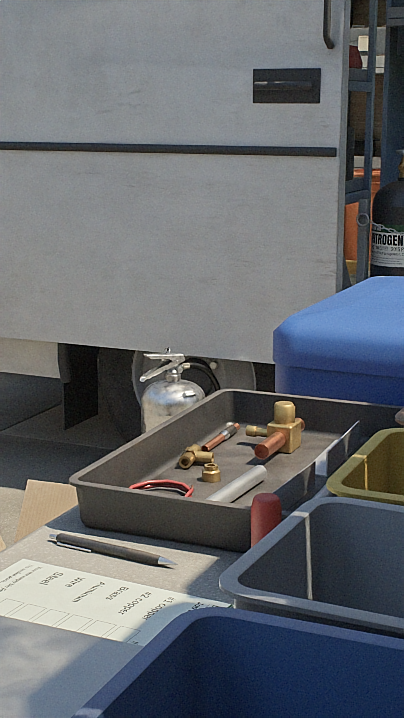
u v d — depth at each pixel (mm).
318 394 1496
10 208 3470
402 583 791
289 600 642
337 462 1319
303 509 786
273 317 3191
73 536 1090
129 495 1104
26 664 773
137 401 3544
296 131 3051
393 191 3255
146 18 3173
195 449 1329
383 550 794
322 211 3066
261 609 655
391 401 1456
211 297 3254
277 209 3117
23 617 939
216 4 3083
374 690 595
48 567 1040
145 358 3553
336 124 3003
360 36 4629
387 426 1410
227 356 3282
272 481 1269
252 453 1371
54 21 3292
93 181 3334
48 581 1010
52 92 3334
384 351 1443
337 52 2969
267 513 977
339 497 810
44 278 3472
